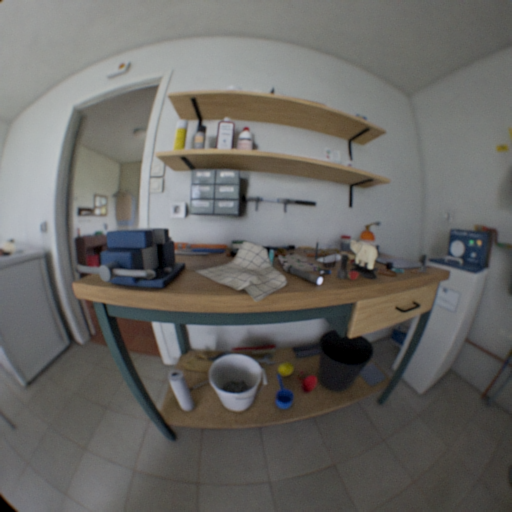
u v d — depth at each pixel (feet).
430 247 3.381
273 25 1.721
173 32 1.540
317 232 3.100
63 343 2.010
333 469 0.973
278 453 1.362
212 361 2.696
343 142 2.898
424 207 3.518
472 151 1.693
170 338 2.955
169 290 0.951
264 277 1.263
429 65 1.421
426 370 1.900
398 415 1.571
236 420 1.586
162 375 2.646
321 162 2.145
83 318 2.810
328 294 1.092
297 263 1.723
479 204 1.835
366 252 1.336
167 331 2.921
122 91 1.955
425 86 2.181
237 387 2.108
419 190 3.460
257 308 1.020
